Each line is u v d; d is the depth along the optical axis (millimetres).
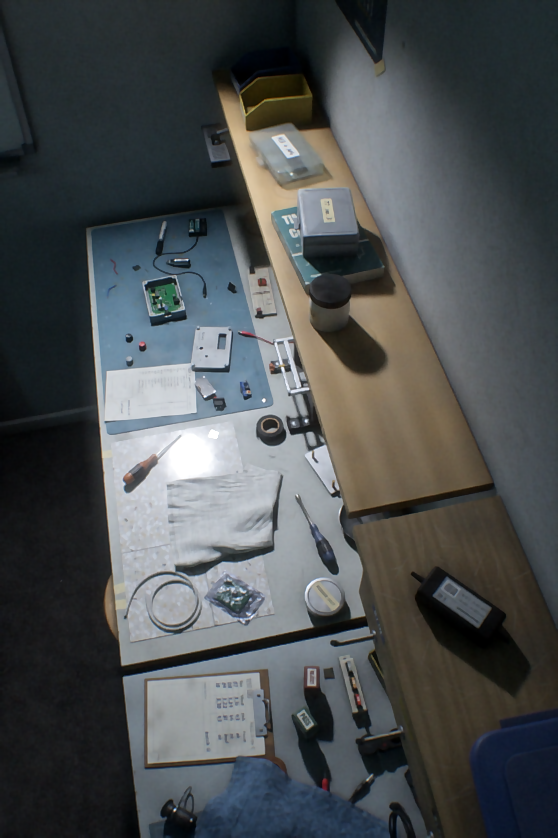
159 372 1712
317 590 1356
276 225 1352
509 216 844
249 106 1635
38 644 2218
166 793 1169
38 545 2425
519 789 700
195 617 1349
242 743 1213
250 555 1430
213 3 1638
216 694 1265
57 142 1839
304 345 1195
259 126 1577
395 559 964
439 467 1049
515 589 933
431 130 1026
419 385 1140
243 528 1449
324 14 1449
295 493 1513
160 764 1195
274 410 1643
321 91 1596
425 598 902
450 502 1237
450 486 1029
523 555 962
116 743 2038
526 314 849
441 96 967
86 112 1791
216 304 1844
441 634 900
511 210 836
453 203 1001
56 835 1885
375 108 1253
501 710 841
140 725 1238
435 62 962
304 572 1407
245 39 1725
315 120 1601
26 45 1620
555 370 803
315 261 1281
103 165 1923
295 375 1559
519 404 910
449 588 905
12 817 1912
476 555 964
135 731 1232
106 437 1607
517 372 900
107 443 1598
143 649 1320
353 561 1418
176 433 1609
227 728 1229
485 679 864
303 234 1251
